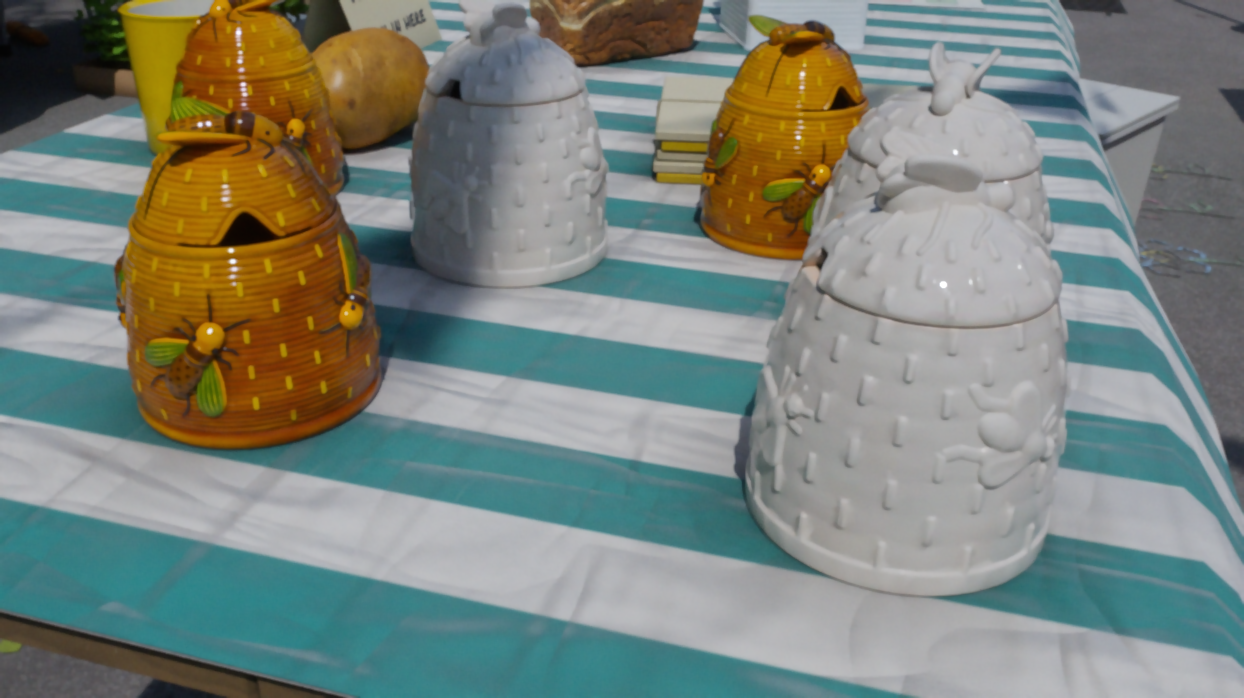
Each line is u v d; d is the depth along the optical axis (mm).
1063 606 353
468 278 561
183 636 332
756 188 589
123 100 3600
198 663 337
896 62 1033
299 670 321
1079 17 5251
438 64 551
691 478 413
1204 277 2483
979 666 328
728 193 601
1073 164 766
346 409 440
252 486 402
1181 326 2254
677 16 1016
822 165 578
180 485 402
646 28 1001
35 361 482
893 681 322
